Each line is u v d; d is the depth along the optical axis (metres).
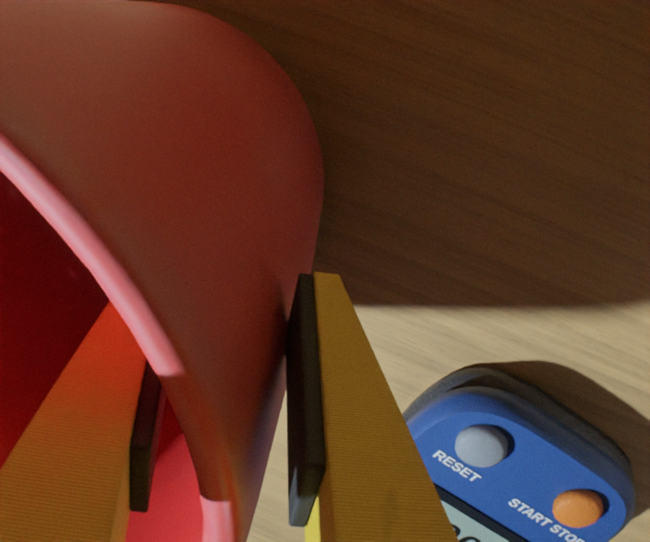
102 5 0.102
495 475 0.162
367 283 0.165
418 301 0.163
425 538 0.059
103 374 0.068
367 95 0.143
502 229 0.149
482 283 0.156
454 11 0.129
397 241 0.157
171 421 0.138
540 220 0.145
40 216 0.169
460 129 0.140
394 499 0.062
